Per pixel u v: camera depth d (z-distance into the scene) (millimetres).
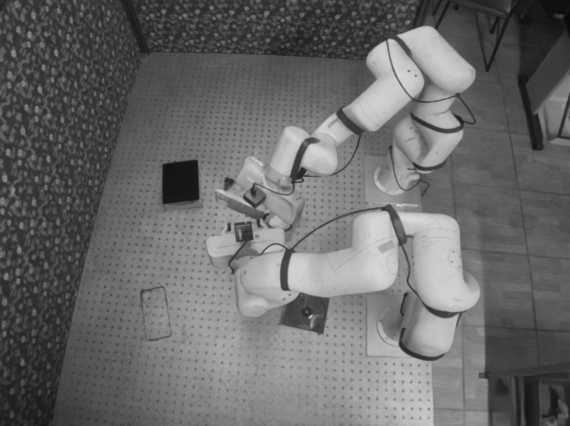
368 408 1135
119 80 1460
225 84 1593
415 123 1070
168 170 1376
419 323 821
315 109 1544
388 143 1485
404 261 1307
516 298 1975
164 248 1320
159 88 1586
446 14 2792
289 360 1185
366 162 1442
